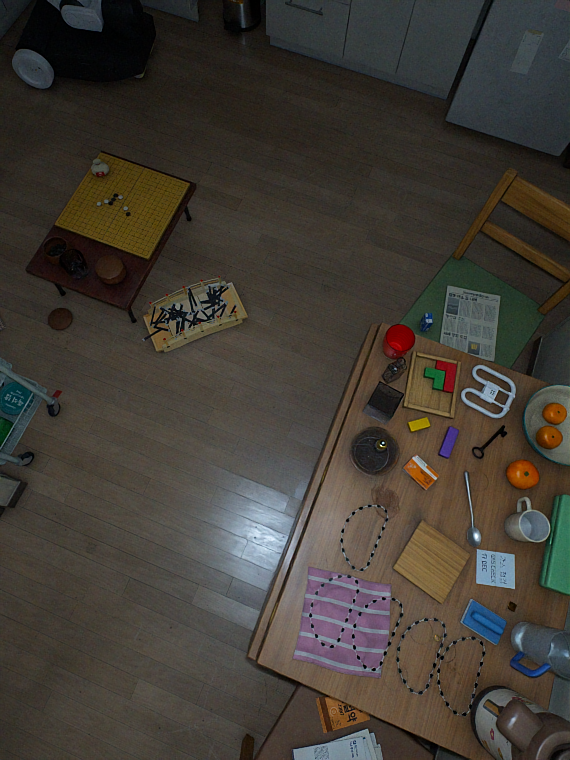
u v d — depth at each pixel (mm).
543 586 1296
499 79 2375
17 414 2003
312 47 2738
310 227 2507
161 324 2304
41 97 2738
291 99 2765
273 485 2103
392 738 1449
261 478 2112
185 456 2135
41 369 2246
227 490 2093
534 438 1431
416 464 1388
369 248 2474
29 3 2960
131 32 2591
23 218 2493
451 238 2501
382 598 1295
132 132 2674
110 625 1926
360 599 1296
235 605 1956
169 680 1871
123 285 2112
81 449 2136
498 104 2487
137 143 2651
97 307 2347
